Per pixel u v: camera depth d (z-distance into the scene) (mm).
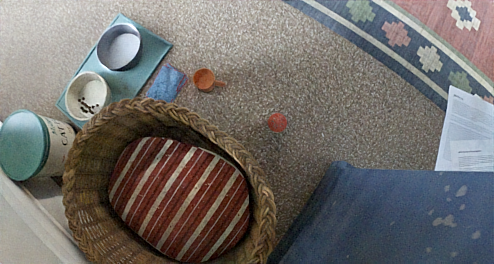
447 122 565
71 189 455
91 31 670
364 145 579
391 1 615
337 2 624
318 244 384
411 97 584
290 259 450
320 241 385
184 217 511
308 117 597
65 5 693
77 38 671
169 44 636
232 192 524
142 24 659
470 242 137
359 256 260
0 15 718
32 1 710
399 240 214
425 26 599
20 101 662
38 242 420
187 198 512
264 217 424
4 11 718
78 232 438
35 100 657
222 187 523
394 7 612
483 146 545
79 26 677
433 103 577
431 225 185
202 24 646
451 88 573
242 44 631
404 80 591
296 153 588
